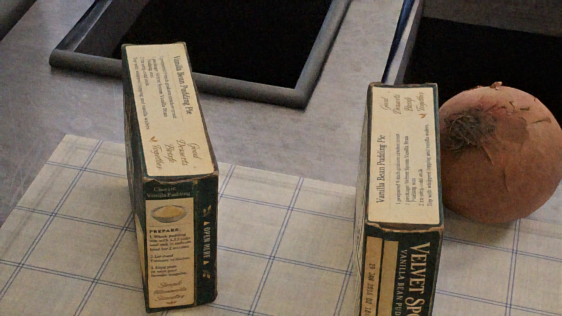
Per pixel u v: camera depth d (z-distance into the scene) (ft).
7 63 2.229
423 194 1.479
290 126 2.085
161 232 1.561
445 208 1.900
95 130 2.056
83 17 2.344
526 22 2.623
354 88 2.196
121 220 1.849
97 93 2.154
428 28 2.709
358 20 2.410
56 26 2.350
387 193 1.481
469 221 1.874
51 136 2.037
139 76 1.687
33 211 1.861
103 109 2.111
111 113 2.101
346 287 1.737
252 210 1.880
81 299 1.698
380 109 1.649
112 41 2.497
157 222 1.547
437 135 1.590
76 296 1.703
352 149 2.033
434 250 1.450
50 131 2.049
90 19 2.378
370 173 1.517
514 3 2.599
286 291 1.725
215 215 1.567
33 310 1.677
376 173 1.516
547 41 2.649
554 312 1.708
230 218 1.861
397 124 1.617
